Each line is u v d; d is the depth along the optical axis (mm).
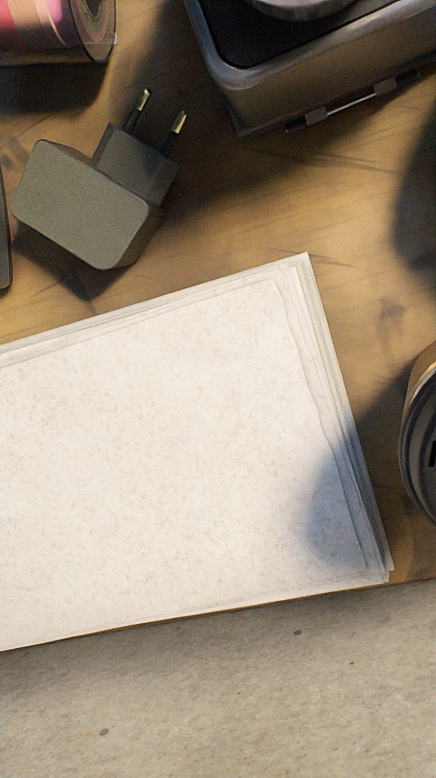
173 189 287
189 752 253
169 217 290
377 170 269
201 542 301
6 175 300
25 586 326
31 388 298
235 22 191
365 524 285
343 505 283
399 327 282
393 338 284
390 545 307
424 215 269
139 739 269
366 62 218
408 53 228
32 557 320
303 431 279
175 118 279
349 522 284
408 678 256
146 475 298
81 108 286
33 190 270
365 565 288
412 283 277
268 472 286
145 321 281
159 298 297
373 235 275
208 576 304
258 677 285
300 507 287
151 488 299
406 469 196
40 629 331
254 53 192
